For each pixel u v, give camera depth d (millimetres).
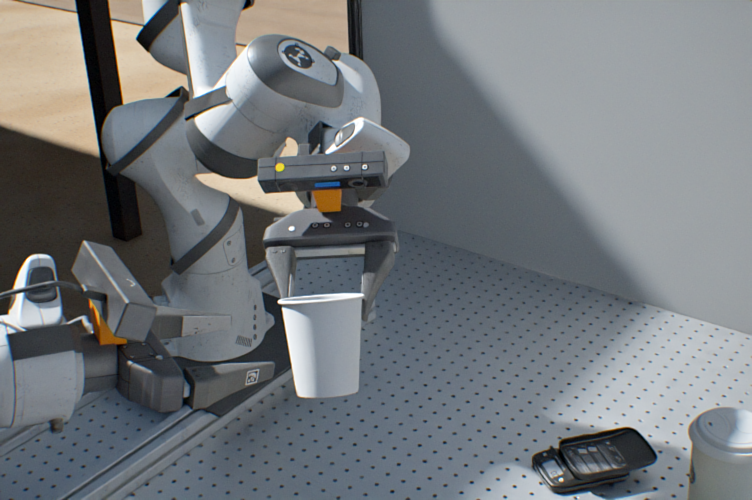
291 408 1498
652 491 1315
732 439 1131
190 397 816
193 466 1386
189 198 1429
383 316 1724
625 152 1649
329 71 1070
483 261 1890
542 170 1758
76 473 1380
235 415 1477
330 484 1345
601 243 1743
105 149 1401
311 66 1055
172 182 1411
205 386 811
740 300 1627
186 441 1409
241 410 1485
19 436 1432
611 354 1601
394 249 1004
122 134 1380
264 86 1034
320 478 1356
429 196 1935
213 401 825
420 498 1316
